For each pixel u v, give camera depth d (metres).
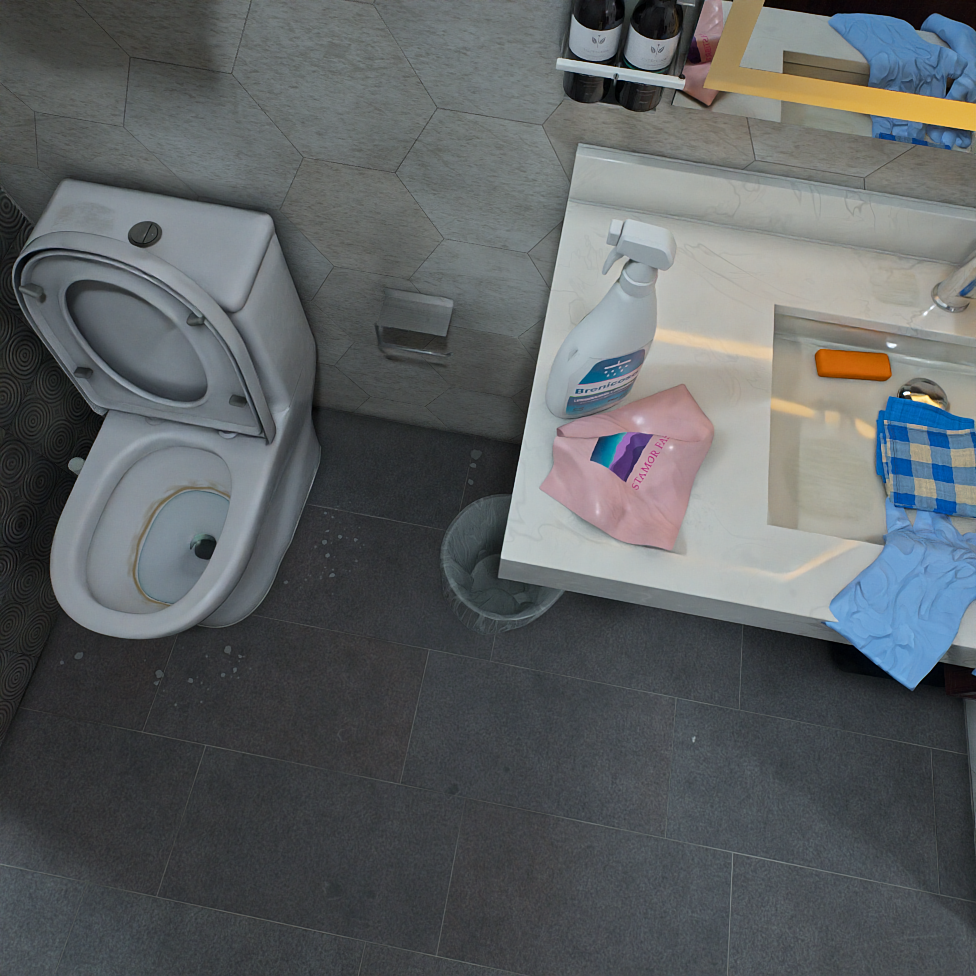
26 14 0.896
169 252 1.100
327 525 1.717
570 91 0.782
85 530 1.306
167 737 1.519
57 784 1.475
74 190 1.142
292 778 1.495
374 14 0.809
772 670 1.618
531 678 1.592
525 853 1.456
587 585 0.822
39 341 1.392
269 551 1.593
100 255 0.983
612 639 1.633
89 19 0.886
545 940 1.398
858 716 1.585
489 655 1.609
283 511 1.624
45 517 1.507
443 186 1.036
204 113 0.992
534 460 0.830
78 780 1.480
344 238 1.189
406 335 1.437
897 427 0.940
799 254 0.965
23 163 1.164
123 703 1.542
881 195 0.904
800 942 1.412
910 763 1.550
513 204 1.043
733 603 0.776
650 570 0.783
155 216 1.127
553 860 1.452
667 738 1.553
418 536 1.714
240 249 1.108
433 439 1.817
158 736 1.518
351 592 1.655
